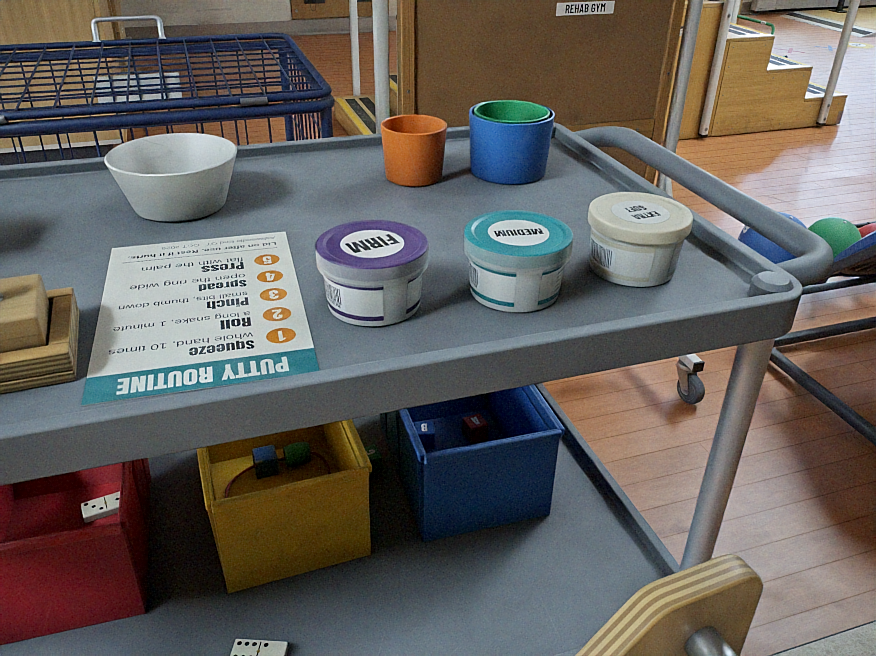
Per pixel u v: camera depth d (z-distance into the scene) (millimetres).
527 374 505
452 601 769
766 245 2168
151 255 615
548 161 824
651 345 528
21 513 855
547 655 719
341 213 696
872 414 1857
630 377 1972
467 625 746
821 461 1708
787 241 649
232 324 528
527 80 1587
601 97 1662
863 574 1439
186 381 470
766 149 3551
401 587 783
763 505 1588
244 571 765
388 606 763
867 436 1745
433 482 792
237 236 648
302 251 628
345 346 508
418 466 789
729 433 631
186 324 527
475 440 968
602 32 1587
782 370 2011
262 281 581
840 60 3665
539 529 854
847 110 4134
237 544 744
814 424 1820
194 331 519
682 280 596
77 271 592
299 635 733
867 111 4125
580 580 794
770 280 564
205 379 472
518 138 734
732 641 273
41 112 1074
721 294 578
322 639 730
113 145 3442
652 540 827
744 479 1654
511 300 541
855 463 1704
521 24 1523
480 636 735
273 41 1530
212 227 665
